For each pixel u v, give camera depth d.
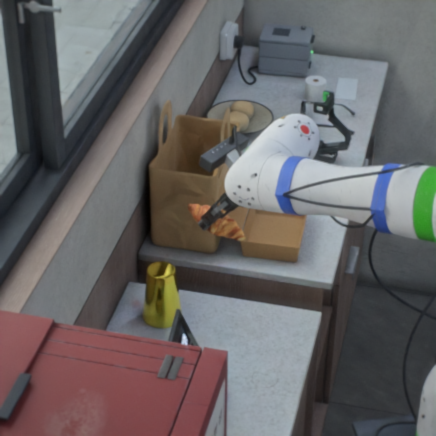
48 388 1.403
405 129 3.561
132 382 1.414
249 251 2.590
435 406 1.987
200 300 2.519
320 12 3.401
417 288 3.906
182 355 1.456
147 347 1.468
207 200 2.521
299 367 2.343
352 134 3.058
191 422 1.358
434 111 3.501
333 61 3.420
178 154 2.767
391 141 3.598
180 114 2.838
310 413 2.775
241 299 2.617
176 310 2.202
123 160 2.390
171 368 1.434
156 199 2.554
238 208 2.623
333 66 3.393
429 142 3.568
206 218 2.259
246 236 2.640
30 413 1.367
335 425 3.374
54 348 1.464
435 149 3.577
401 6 3.330
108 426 1.351
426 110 3.506
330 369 3.218
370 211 1.840
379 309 3.823
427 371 3.574
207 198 2.518
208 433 1.404
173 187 2.526
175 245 2.619
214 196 2.515
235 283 2.594
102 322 2.412
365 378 3.544
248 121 3.058
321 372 3.219
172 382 1.415
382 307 3.832
